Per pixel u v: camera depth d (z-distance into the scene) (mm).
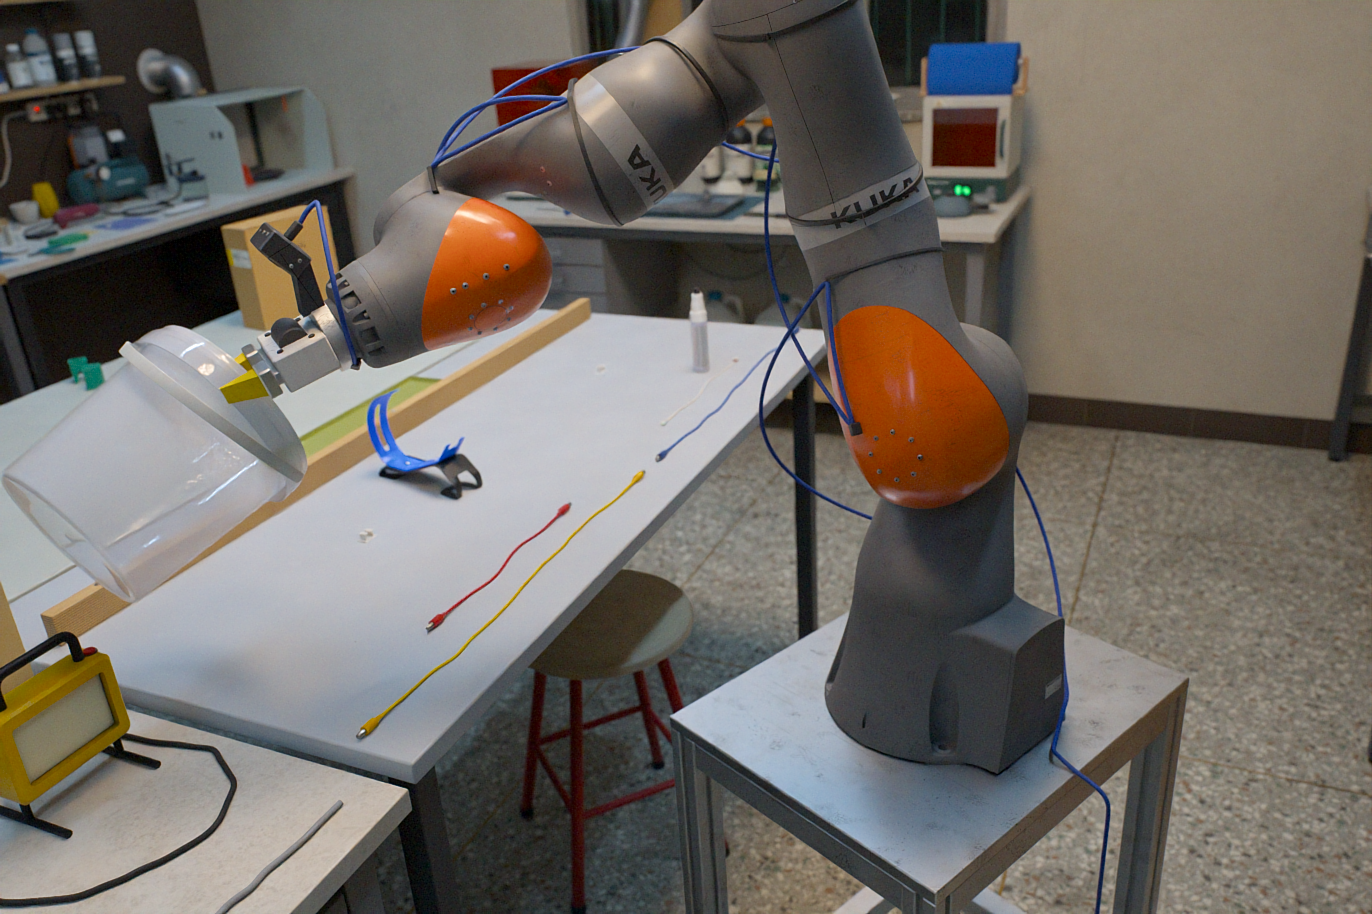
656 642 1782
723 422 1745
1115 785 2087
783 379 1899
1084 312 3417
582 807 1845
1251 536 2878
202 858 981
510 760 2262
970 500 1202
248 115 4331
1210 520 2967
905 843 1113
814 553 2267
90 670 1054
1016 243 3364
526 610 1280
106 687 1076
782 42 1003
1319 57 2920
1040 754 1219
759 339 2097
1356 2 2843
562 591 1313
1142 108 3134
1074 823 2006
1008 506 1213
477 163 1105
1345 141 2970
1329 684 2316
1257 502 3040
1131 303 3351
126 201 3970
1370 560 2739
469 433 1770
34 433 1892
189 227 3711
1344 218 3040
